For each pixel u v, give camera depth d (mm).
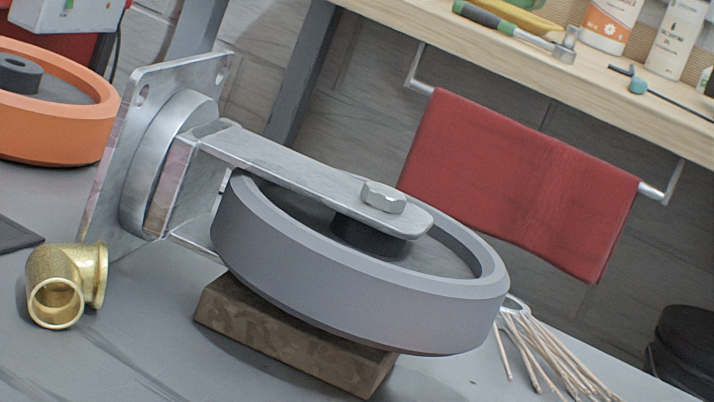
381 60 2458
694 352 1870
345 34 2482
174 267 579
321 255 479
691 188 2252
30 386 427
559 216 1765
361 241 522
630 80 1787
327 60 2504
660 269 2294
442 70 2412
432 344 493
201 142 525
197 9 1961
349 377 514
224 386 482
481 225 1814
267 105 2566
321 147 2531
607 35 2158
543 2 2195
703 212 2249
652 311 2309
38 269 477
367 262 478
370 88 2474
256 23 2554
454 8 1845
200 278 578
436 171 1825
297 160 552
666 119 1662
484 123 1789
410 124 2451
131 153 521
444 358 591
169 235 536
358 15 2466
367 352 518
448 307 488
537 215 1770
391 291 478
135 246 580
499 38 1762
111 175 510
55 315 481
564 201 1758
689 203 2257
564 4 2285
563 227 1765
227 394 477
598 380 624
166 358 487
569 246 1762
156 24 2643
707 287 2263
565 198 1757
